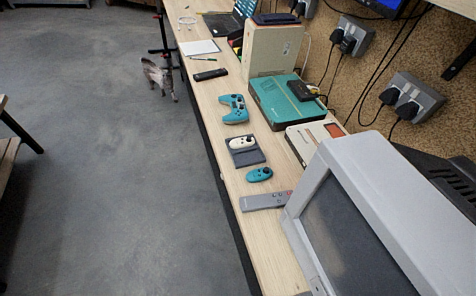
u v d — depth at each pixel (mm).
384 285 311
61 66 2262
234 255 1268
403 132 731
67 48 2487
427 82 638
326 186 398
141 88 2163
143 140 1746
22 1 2939
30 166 1508
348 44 776
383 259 305
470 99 560
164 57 2466
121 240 1261
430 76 629
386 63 739
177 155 1684
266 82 977
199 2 1695
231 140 781
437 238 274
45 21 2828
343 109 960
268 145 812
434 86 624
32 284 1101
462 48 555
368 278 336
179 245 1274
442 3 409
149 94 2116
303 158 741
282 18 872
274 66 1005
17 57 2282
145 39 2805
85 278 1133
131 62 2439
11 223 1270
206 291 1144
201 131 1636
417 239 271
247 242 584
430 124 652
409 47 665
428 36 616
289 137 803
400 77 664
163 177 1550
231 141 775
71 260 1178
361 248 339
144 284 1138
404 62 685
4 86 1988
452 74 577
